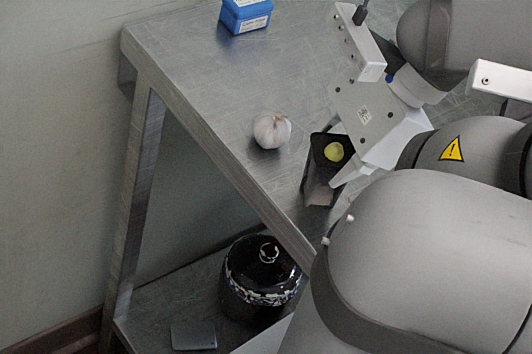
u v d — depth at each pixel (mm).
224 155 1067
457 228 378
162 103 1230
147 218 1627
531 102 674
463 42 794
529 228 383
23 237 1424
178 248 1793
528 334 379
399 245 380
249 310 1636
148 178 1349
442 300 380
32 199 1365
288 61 1188
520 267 375
